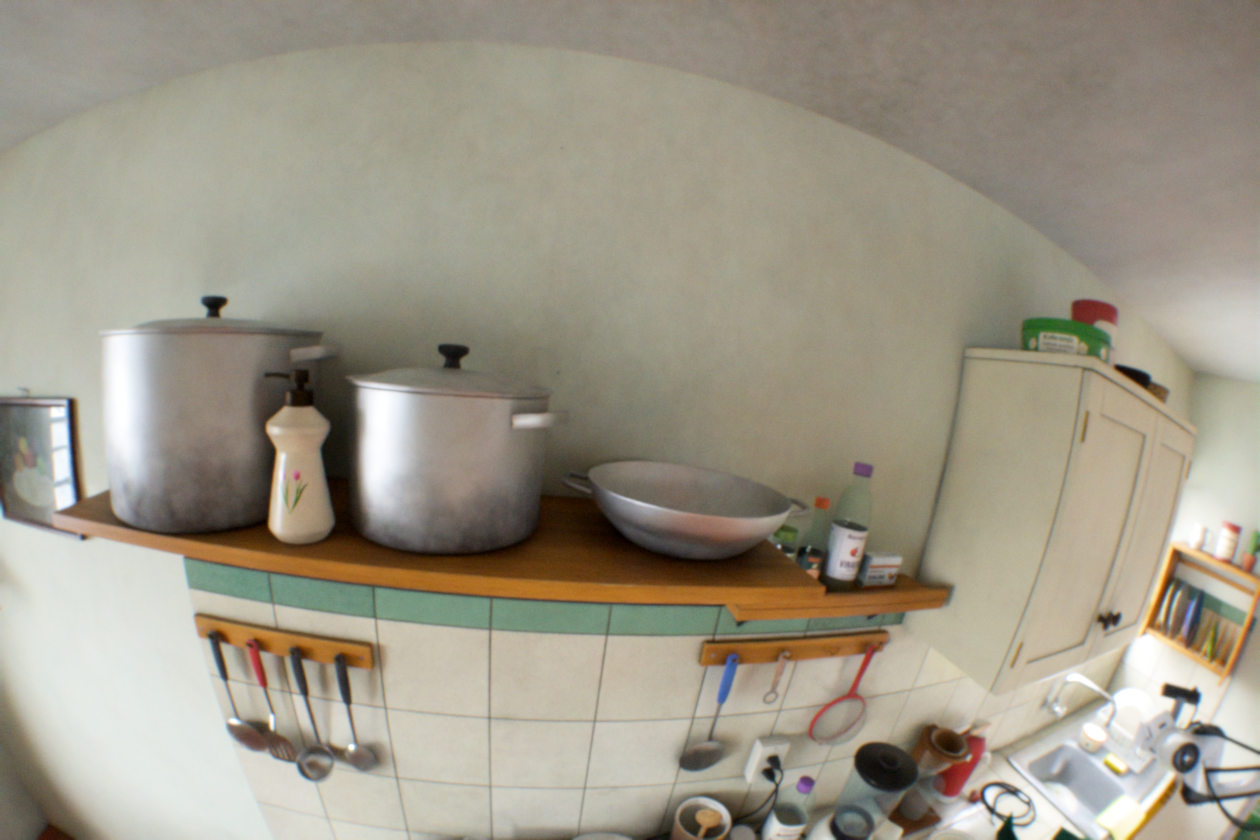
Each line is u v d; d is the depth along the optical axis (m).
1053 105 0.355
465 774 0.831
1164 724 0.485
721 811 0.884
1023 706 1.124
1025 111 0.402
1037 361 0.593
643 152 0.624
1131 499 0.585
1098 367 0.483
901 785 0.697
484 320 0.655
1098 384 0.495
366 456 0.440
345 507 0.550
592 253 0.653
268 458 0.446
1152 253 0.535
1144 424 0.545
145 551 0.643
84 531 0.349
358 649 0.719
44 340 0.505
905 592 0.726
